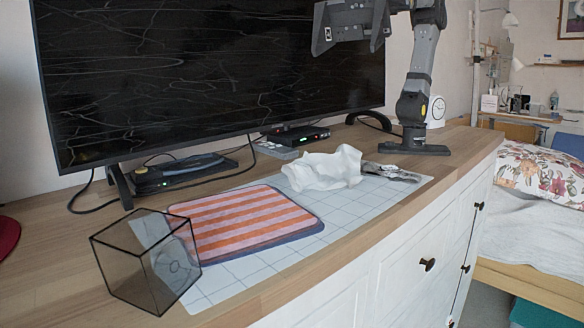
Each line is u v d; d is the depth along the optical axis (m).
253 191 0.560
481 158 0.769
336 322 0.434
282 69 0.779
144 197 0.560
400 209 0.475
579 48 2.430
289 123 0.827
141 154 0.586
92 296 0.291
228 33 0.662
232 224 0.443
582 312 0.878
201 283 0.321
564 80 2.595
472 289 1.496
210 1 0.618
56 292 0.291
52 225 0.445
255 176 0.652
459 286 0.961
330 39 0.482
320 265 0.362
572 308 0.902
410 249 0.562
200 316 0.273
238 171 0.688
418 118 0.704
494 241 1.119
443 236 0.687
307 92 0.850
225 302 0.293
